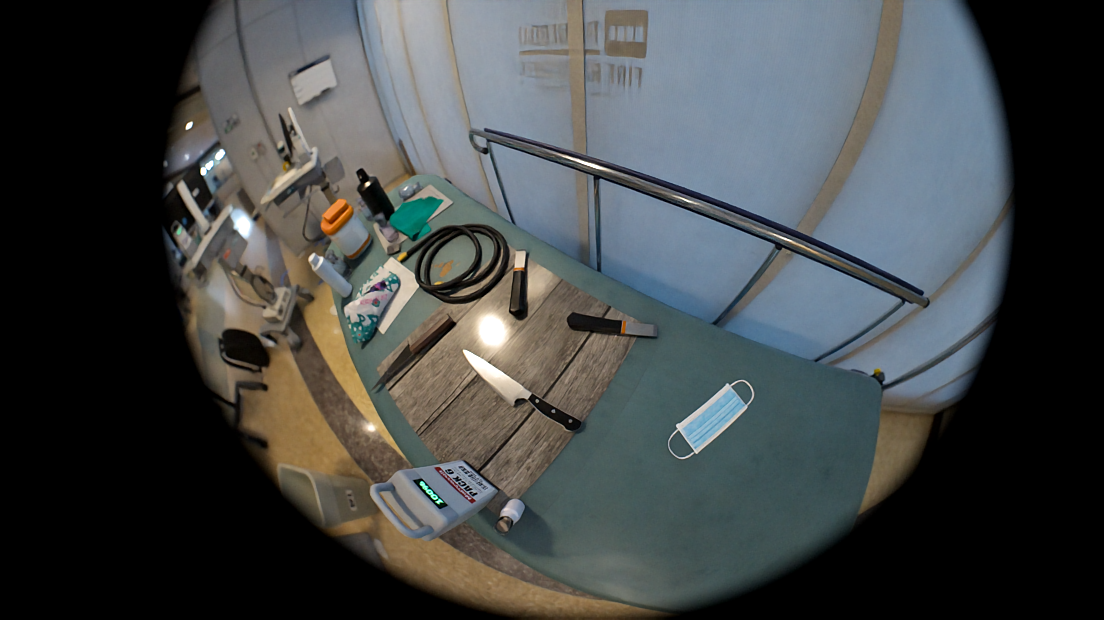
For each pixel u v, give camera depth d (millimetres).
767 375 305
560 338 418
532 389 334
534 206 928
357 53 1325
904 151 157
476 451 225
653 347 397
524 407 306
